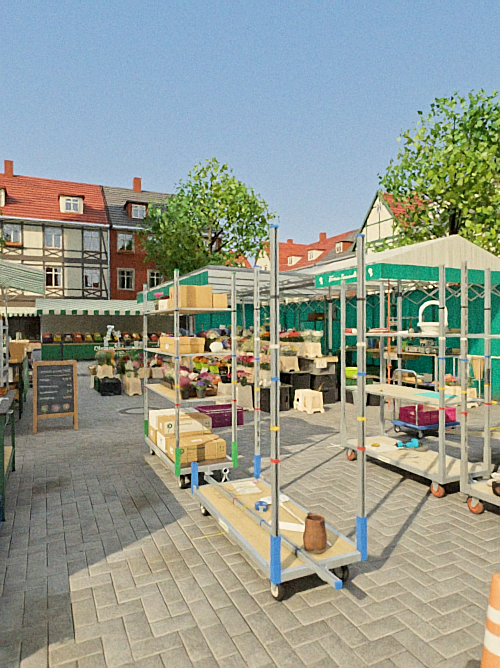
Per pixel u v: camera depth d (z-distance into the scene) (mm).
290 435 5907
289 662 1900
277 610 2251
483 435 4176
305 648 1984
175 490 3925
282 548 2466
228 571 2612
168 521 3298
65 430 6258
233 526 2741
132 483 4105
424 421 5722
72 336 20185
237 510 2982
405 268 6856
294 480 4165
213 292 12545
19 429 6355
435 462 4019
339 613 2228
